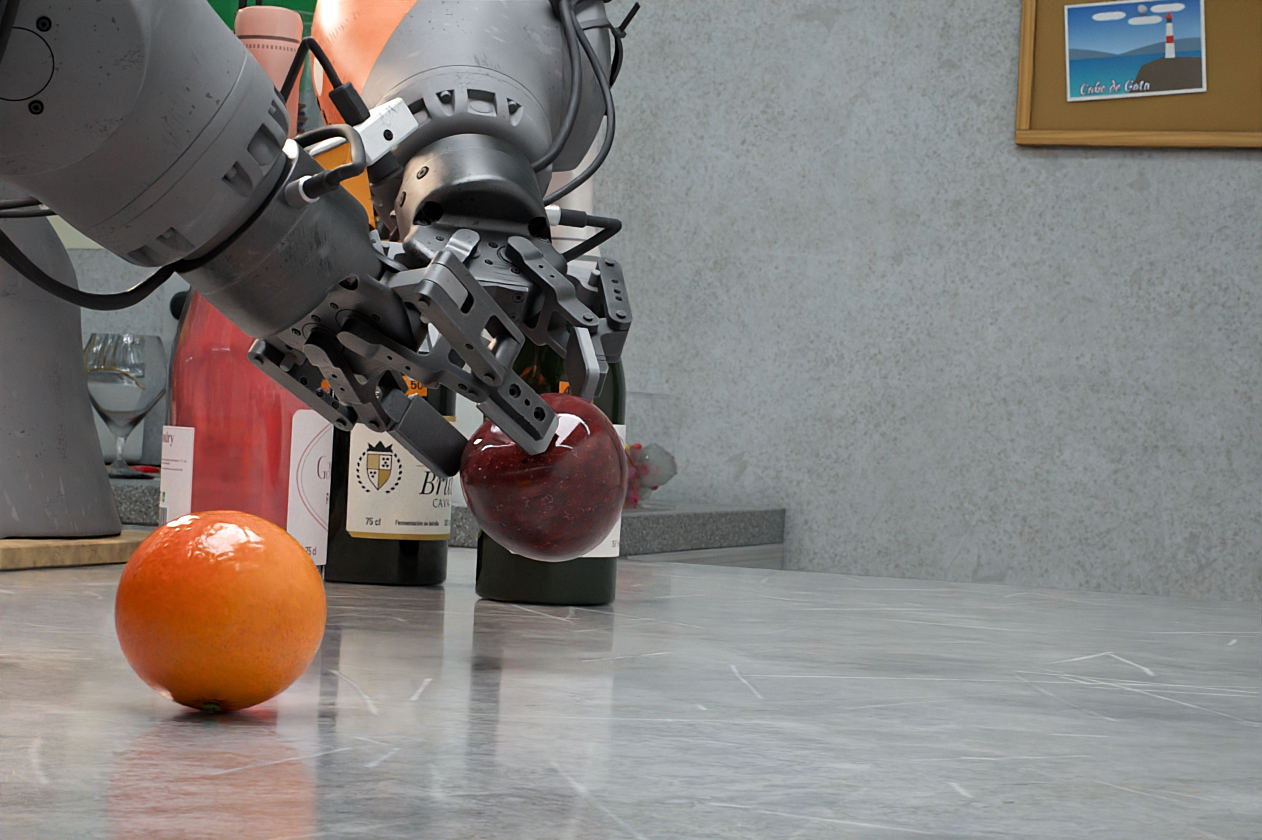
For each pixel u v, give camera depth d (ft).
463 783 2.675
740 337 10.058
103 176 3.496
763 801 2.655
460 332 3.677
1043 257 9.661
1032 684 4.086
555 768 2.825
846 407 9.909
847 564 9.899
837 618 5.318
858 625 5.154
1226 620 5.876
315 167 3.701
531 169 4.504
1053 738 3.354
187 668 3.086
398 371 3.974
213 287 3.673
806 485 9.959
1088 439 9.593
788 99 10.006
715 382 10.090
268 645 3.095
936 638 4.922
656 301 10.178
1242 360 9.408
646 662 4.128
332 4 4.786
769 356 10.017
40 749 2.770
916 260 9.825
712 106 10.111
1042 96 9.638
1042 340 9.657
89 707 3.163
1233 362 9.419
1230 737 3.471
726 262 10.082
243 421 4.464
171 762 2.721
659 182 10.181
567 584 5.262
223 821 2.356
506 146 4.476
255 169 3.570
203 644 3.070
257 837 2.279
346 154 3.817
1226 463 9.422
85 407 5.991
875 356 9.874
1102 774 3.012
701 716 3.402
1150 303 9.523
